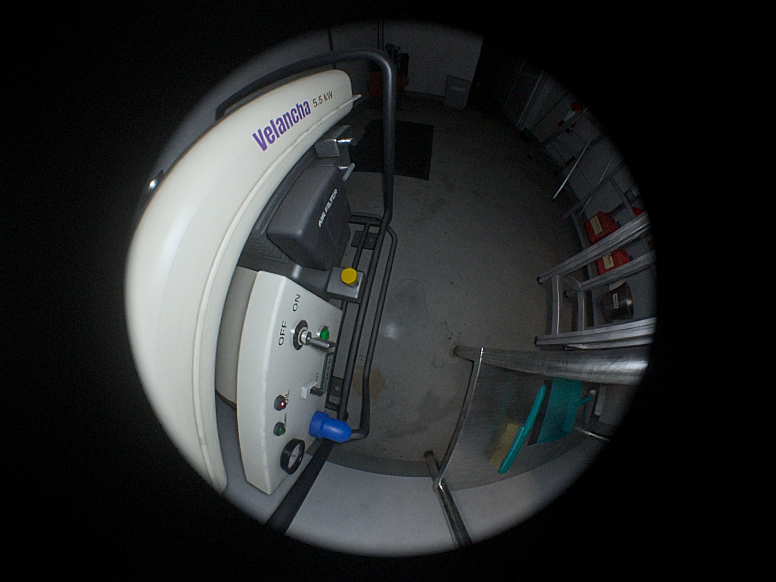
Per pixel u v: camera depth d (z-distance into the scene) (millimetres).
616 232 173
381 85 779
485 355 335
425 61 773
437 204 710
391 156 328
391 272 617
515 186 803
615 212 378
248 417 100
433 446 438
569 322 562
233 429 261
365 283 467
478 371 342
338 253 488
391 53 561
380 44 548
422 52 645
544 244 682
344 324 565
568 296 578
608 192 396
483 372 341
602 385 240
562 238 710
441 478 249
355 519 128
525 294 602
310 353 220
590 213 647
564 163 774
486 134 1037
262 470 77
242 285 264
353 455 407
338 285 446
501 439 276
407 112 1094
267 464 85
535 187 833
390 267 600
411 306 585
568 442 221
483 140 977
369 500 203
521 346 541
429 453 422
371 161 795
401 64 608
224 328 236
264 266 300
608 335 186
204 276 67
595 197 549
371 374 521
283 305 145
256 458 83
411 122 996
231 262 94
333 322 308
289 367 162
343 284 447
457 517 113
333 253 284
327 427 225
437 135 933
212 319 77
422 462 409
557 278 478
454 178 772
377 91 846
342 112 158
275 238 184
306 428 202
